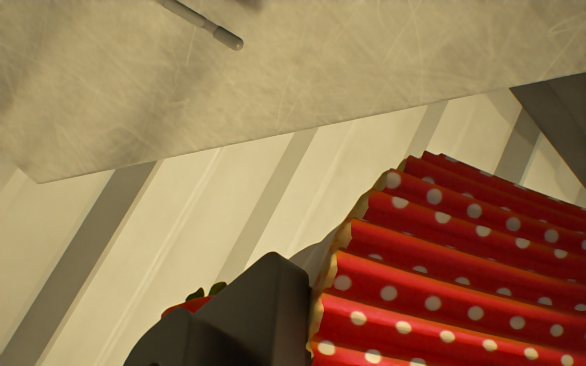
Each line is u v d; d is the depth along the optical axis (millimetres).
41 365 632
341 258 157
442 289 153
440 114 885
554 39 379
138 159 558
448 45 402
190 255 729
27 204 659
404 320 152
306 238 793
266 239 761
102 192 689
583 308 149
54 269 664
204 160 717
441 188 166
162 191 694
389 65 424
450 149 887
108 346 673
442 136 883
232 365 153
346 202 821
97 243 669
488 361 149
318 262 166
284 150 787
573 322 148
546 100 846
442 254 156
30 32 509
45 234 664
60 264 665
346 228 160
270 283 156
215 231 743
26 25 506
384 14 404
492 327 151
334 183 815
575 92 811
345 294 154
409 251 158
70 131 564
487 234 159
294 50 441
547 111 855
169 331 155
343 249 157
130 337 695
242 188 761
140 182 689
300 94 461
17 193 655
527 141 939
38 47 516
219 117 499
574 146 873
